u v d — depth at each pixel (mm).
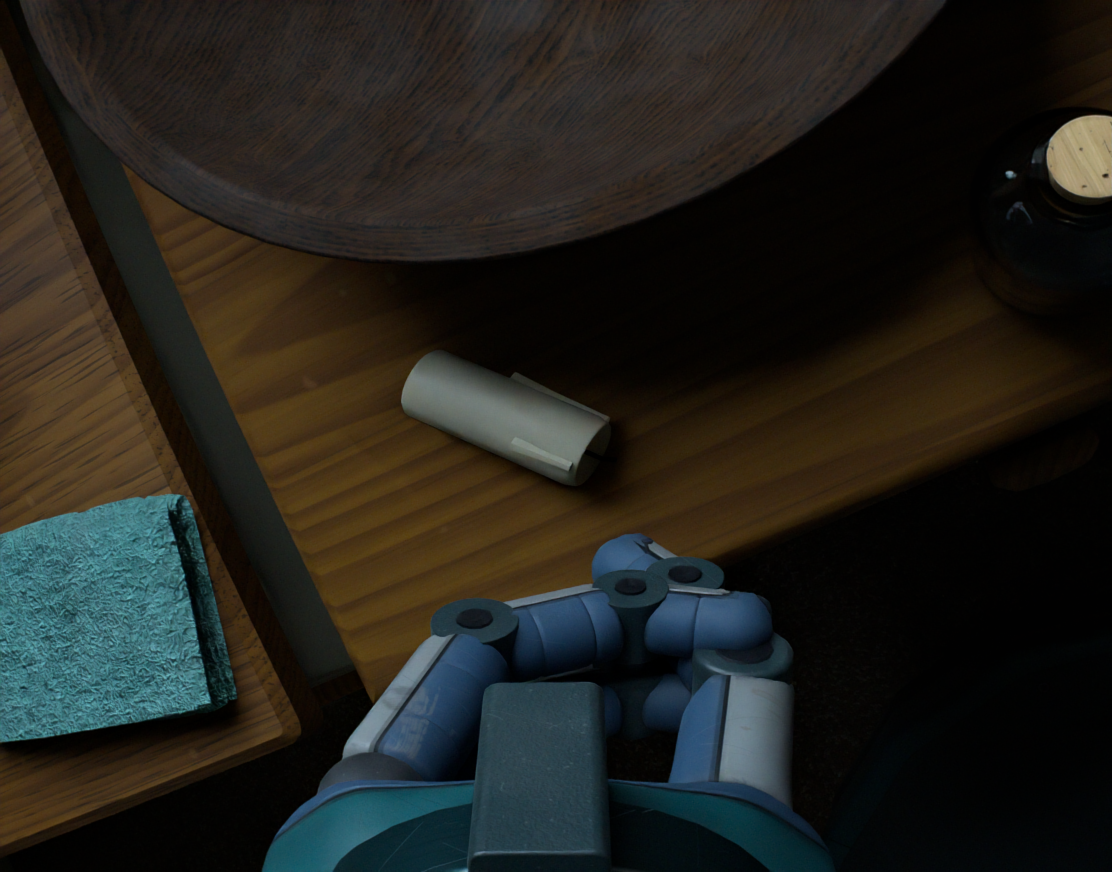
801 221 307
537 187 269
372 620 342
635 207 246
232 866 1233
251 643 368
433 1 322
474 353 333
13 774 394
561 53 307
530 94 303
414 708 183
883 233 300
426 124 304
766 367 309
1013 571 1005
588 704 143
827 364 305
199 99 299
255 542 417
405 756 174
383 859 141
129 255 437
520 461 312
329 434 346
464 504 334
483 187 277
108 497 382
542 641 207
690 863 138
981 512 1014
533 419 306
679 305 316
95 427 384
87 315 385
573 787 129
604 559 248
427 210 268
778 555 1065
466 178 283
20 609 373
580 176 267
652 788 157
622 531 320
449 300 336
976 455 298
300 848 155
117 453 381
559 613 209
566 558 325
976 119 293
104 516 363
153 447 377
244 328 355
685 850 140
